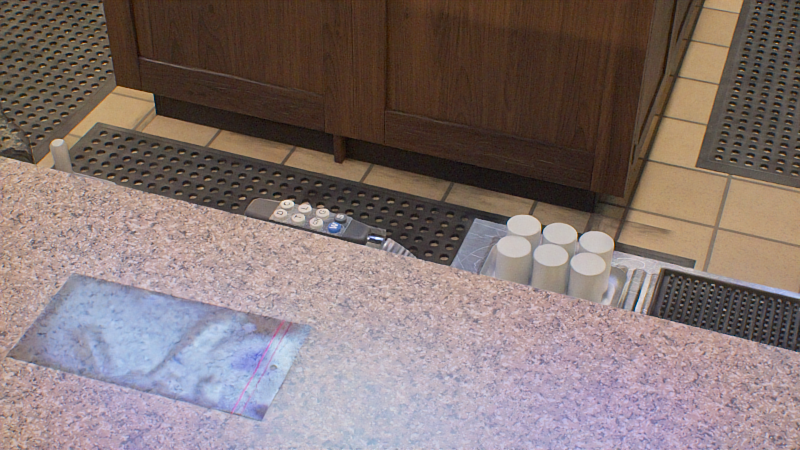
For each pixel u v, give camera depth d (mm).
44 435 838
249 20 2730
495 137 2674
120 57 2920
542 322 931
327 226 1542
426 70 2643
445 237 2684
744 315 1386
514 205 2789
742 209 2787
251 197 2789
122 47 2899
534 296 954
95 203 1041
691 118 3077
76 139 2976
